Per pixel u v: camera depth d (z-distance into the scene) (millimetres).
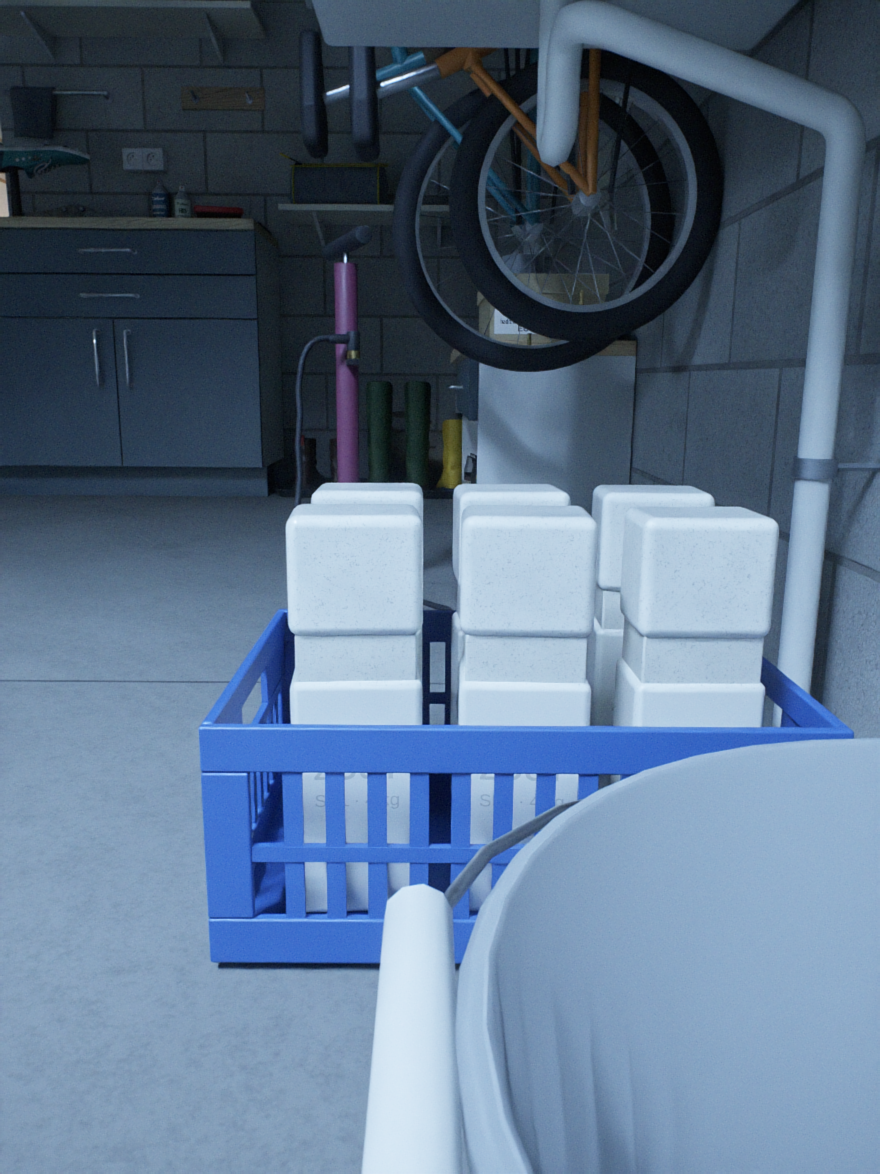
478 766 564
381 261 3223
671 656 606
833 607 957
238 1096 494
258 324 2870
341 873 582
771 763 297
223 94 3090
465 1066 160
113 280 2826
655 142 1741
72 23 2938
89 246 2804
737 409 1263
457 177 1322
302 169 2914
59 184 3166
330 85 3100
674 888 283
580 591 591
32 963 604
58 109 3114
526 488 742
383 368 3303
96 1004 565
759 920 300
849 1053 311
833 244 808
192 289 2832
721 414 1332
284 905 653
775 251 1127
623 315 1359
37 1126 473
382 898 586
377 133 1322
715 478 1358
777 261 1120
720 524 584
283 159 3150
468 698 609
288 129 3129
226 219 2769
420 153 1559
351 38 1059
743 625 598
